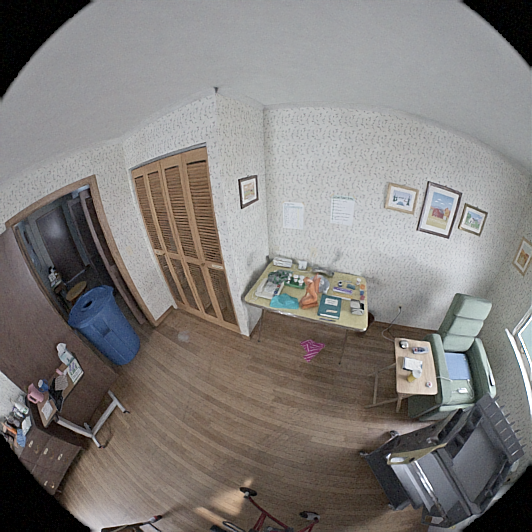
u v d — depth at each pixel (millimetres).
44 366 492
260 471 843
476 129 491
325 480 735
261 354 1886
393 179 1233
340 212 1583
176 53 288
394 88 552
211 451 963
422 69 273
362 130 1113
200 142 963
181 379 1555
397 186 1239
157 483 537
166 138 1009
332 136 1235
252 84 749
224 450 990
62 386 516
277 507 536
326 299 1527
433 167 1011
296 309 1488
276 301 1570
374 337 1968
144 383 1421
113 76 238
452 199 1050
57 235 2380
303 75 630
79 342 981
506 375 520
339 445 1005
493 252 1006
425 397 910
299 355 1864
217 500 550
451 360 1048
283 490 684
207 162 1063
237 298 1675
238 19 182
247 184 1371
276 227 1919
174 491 524
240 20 188
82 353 989
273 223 1906
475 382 761
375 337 1966
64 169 672
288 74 626
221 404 1379
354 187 1412
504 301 873
